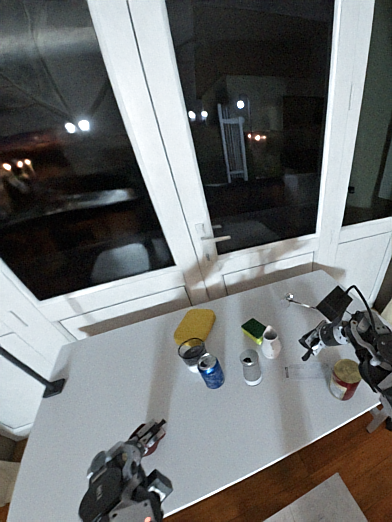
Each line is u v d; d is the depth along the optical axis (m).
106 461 0.313
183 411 0.610
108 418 0.596
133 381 0.690
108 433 0.563
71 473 0.486
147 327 0.887
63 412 0.608
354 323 0.397
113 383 0.685
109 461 0.298
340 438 1.173
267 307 0.957
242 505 0.962
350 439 1.166
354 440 1.161
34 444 0.535
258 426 0.572
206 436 0.556
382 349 0.334
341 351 0.754
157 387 0.671
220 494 0.997
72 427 0.574
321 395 0.633
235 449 0.530
